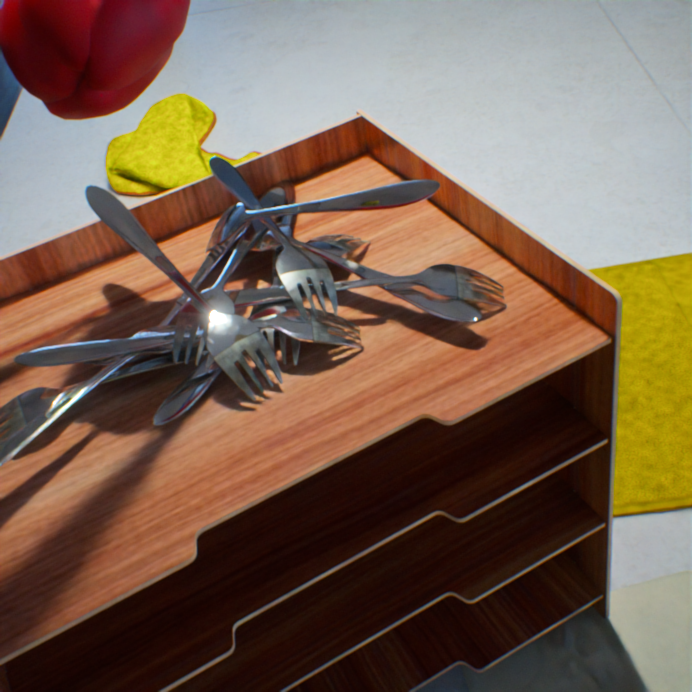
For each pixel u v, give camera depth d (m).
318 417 0.451
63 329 0.532
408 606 0.533
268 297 0.494
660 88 1.142
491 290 0.491
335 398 0.459
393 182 0.595
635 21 1.289
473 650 0.586
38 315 0.545
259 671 0.517
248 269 0.549
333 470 0.520
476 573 0.542
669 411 0.744
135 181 1.148
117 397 0.483
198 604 0.468
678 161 1.017
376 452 0.525
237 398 0.469
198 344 0.495
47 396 0.468
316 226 0.572
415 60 1.309
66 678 0.450
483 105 1.181
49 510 0.432
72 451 0.458
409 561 0.555
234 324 0.468
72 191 1.174
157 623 0.464
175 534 0.411
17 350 0.524
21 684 0.451
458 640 0.593
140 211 0.572
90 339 0.521
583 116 1.121
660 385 0.767
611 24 1.295
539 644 0.615
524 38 1.306
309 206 0.504
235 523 0.503
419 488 0.502
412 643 0.596
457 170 1.075
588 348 0.459
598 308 0.463
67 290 0.559
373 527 0.487
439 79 1.254
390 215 0.569
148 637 0.459
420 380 0.459
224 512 0.416
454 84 1.236
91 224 0.561
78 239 0.563
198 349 0.466
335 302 0.484
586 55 1.238
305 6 1.520
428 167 0.560
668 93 1.130
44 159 1.250
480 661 0.580
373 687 0.578
